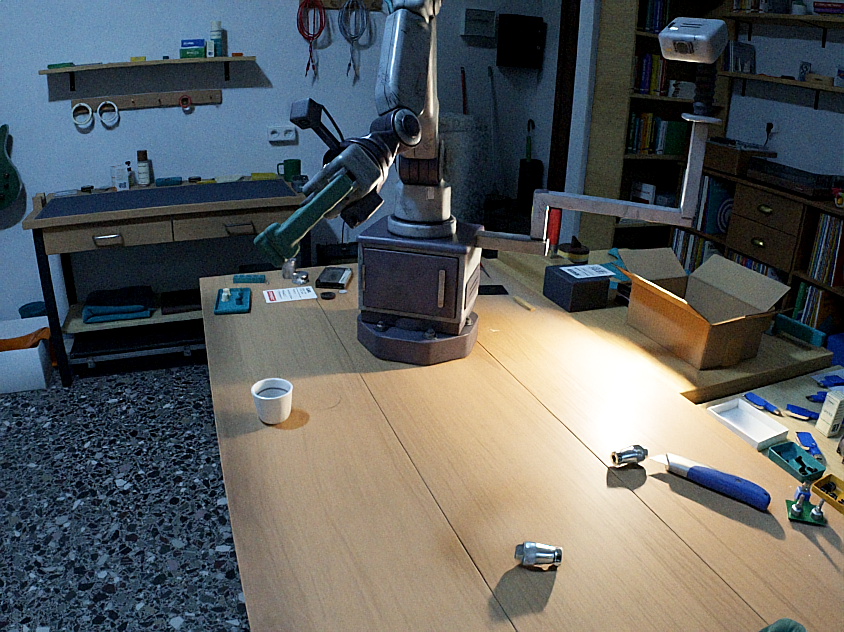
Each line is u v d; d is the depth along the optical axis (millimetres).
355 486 782
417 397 997
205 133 2751
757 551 671
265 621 572
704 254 3301
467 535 706
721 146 3027
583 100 3428
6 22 2204
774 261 2803
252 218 2459
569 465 839
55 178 2557
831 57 2689
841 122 2718
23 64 2307
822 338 1231
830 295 2618
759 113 3223
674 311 1205
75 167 2576
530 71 5360
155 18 2461
